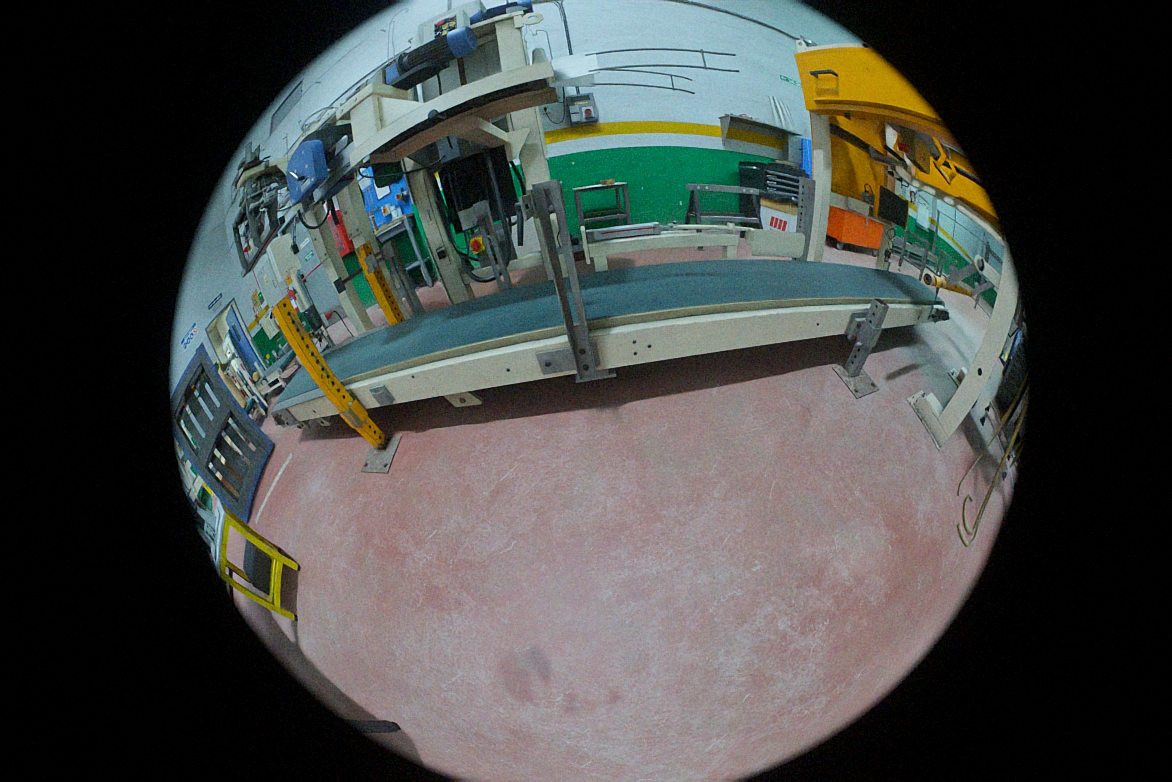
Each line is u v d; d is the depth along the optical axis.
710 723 0.156
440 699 0.201
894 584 0.219
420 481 0.749
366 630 0.307
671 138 1.903
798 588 0.371
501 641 0.384
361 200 0.825
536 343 0.703
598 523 0.614
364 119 0.250
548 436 0.842
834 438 0.639
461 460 0.804
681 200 2.395
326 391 0.611
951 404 0.349
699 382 0.923
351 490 0.713
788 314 0.671
